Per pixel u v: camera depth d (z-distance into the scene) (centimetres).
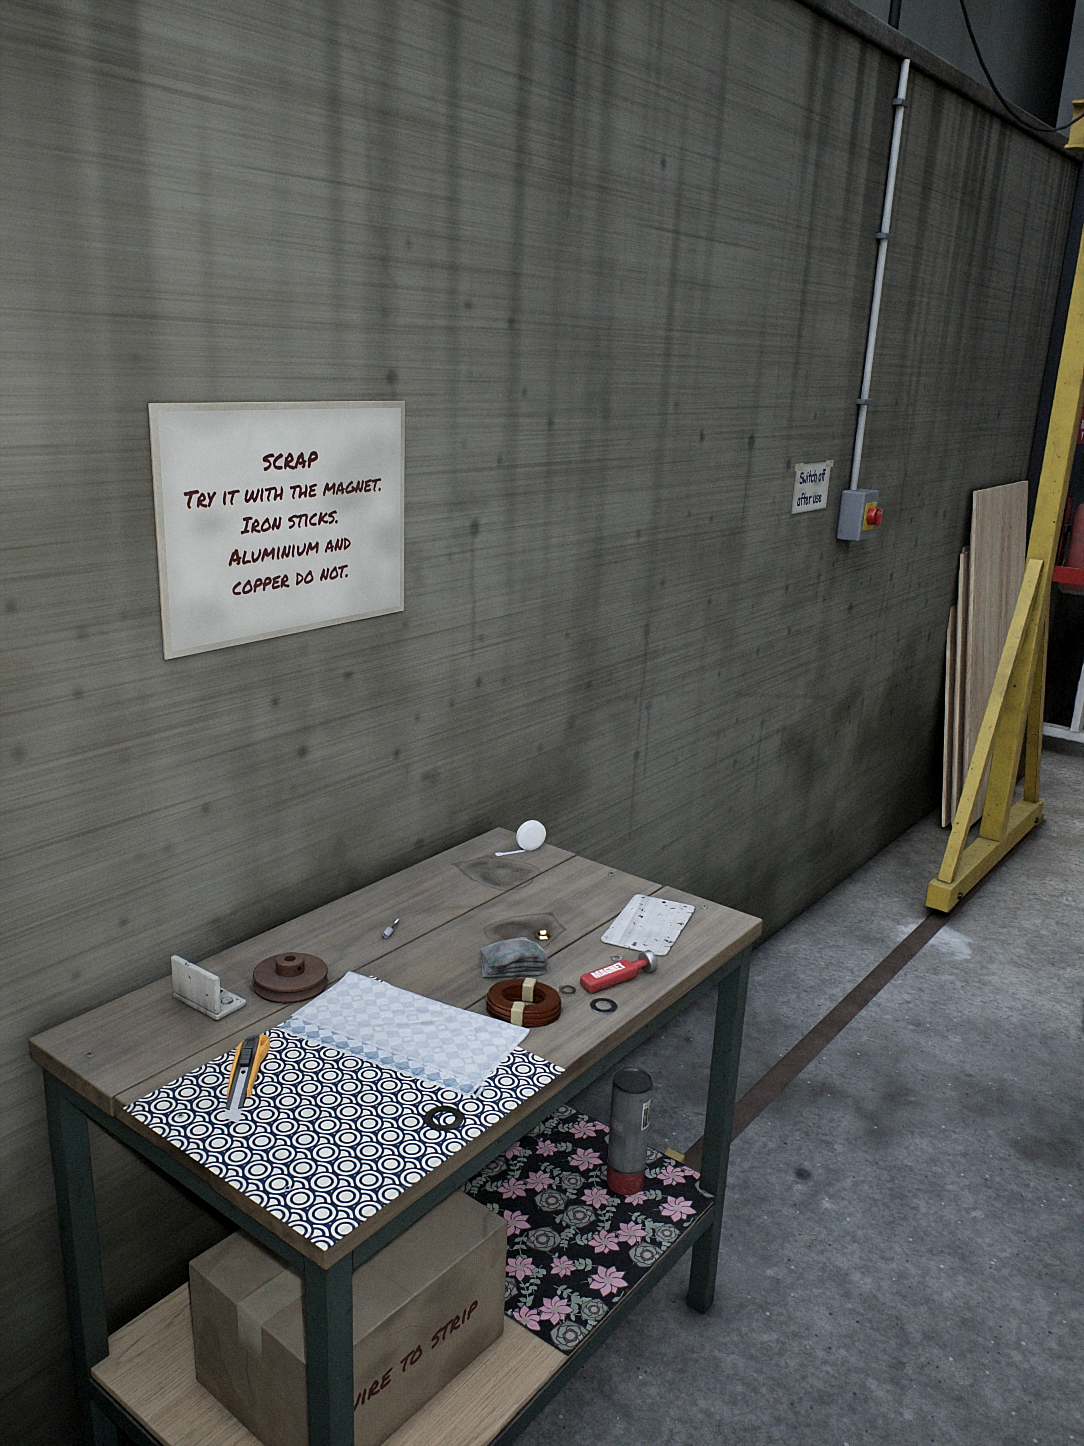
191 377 143.1
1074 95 407.6
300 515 161.1
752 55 226.5
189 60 133.7
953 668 409.0
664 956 169.2
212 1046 143.2
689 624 256.5
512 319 187.8
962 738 413.1
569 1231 185.6
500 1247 159.8
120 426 136.9
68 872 144.7
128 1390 154.6
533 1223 187.0
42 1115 149.6
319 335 157.4
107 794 146.7
